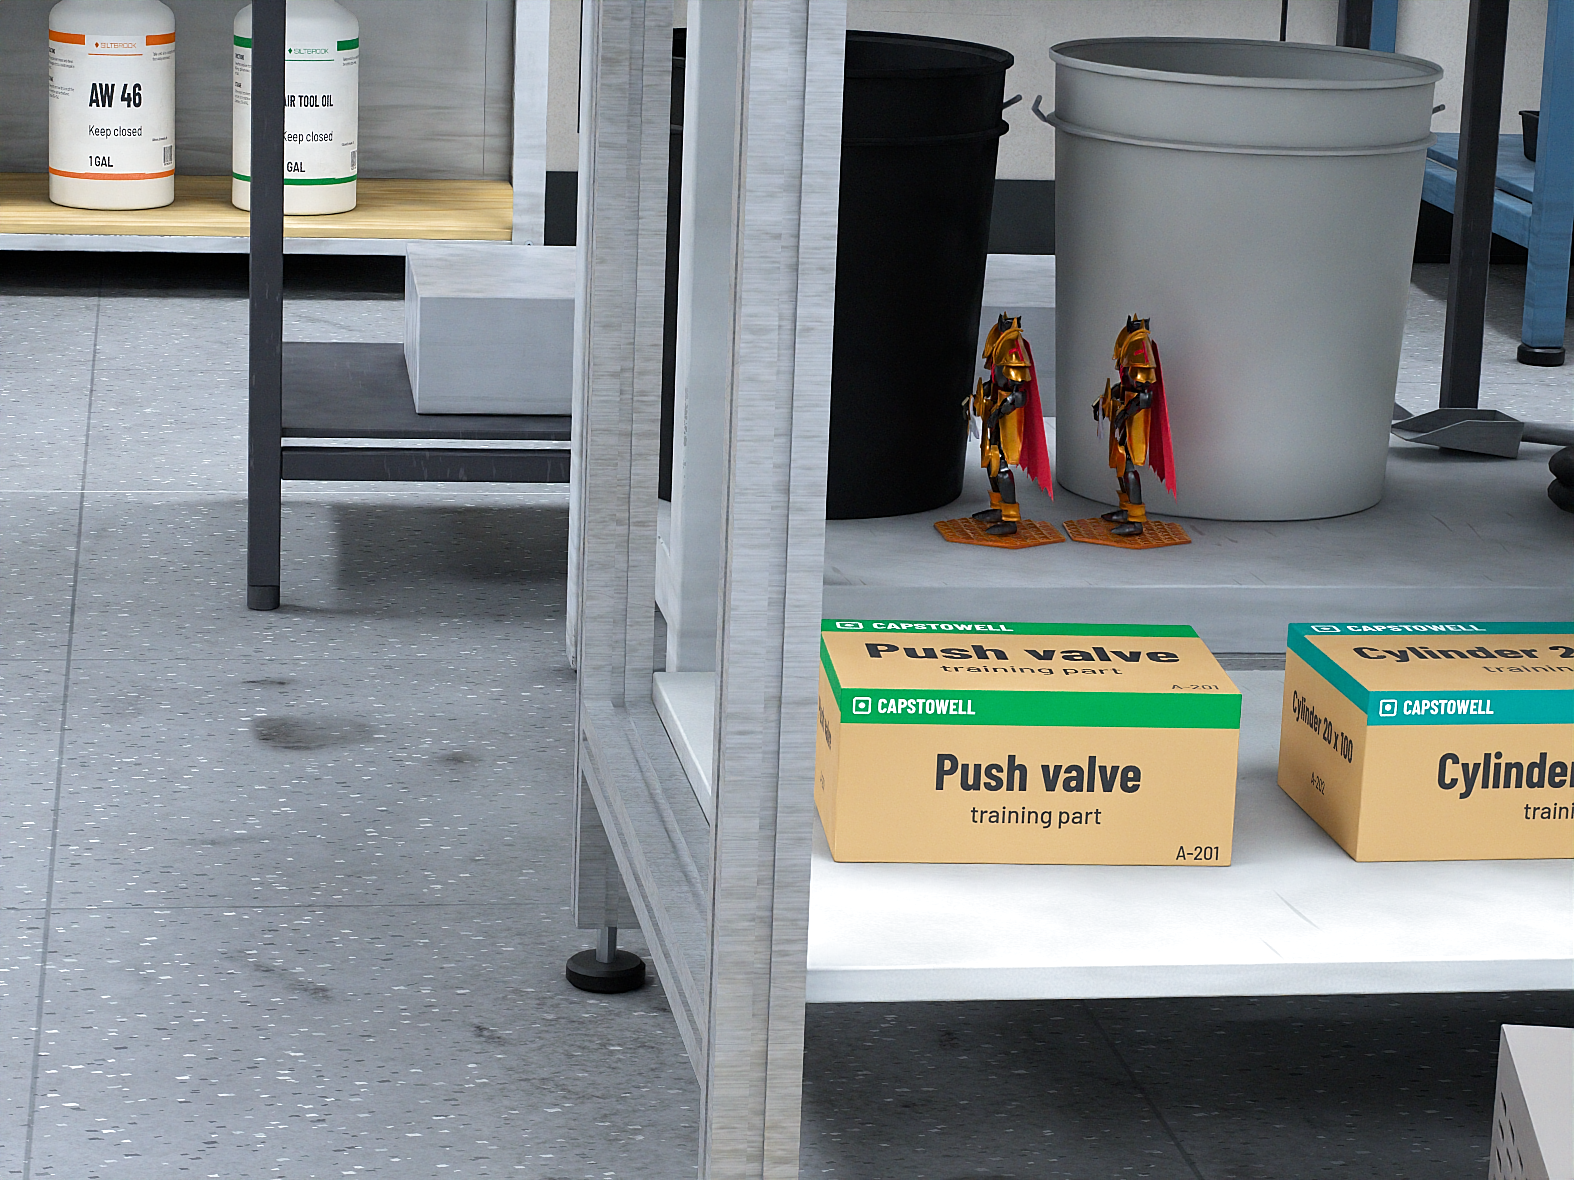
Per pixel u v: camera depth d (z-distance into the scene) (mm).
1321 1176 2123
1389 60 2794
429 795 2750
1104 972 1839
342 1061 2235
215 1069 2215
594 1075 2229
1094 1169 2120
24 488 3659
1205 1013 2371
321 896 2523
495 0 5104
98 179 4752
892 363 2620
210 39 5059
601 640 2314
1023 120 5256
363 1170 2079
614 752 2217
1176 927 1893
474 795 2755
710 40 2363
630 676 2322
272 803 2717
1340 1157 2151
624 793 2139
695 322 2401
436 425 3258
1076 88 2677
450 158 5142
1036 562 2539
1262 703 2305
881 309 2605
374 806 2720
